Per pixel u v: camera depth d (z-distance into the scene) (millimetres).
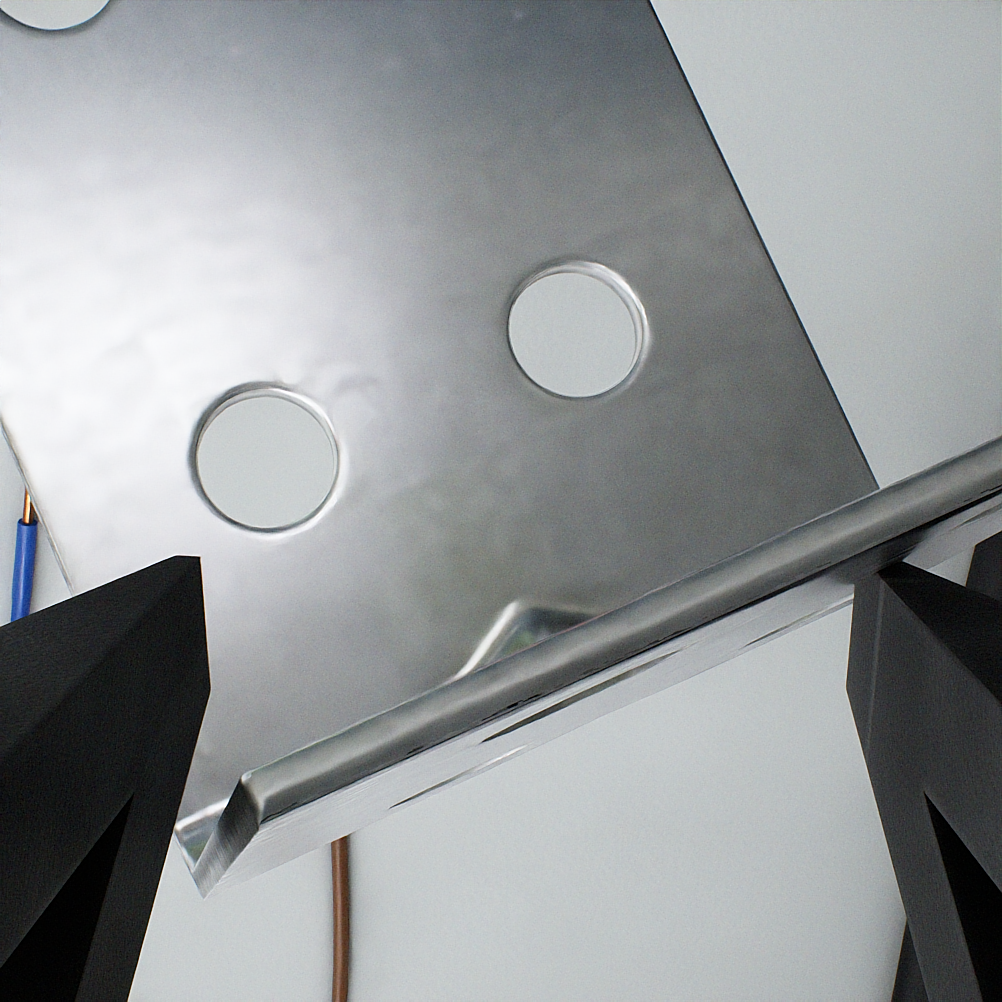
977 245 326
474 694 103
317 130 197
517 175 199
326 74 198
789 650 349
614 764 350
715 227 201
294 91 198
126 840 129
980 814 119
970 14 310
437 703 103
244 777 102
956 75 313
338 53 199
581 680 105
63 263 191
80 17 279
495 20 202
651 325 198
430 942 356
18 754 108
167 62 196
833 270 322
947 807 125
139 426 190
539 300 312
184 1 198
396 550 191
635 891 362
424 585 191
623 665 106
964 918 124
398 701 189
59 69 195
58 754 115
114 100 195
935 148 317
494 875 354
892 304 327
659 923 367
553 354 316
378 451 193
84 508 188
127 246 193
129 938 132
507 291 197
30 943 123
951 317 330
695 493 196
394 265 196
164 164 194
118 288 192
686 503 196
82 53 195
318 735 187
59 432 189
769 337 200
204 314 193
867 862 372
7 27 195
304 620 189
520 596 192
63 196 193
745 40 303
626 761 351
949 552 172
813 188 315
